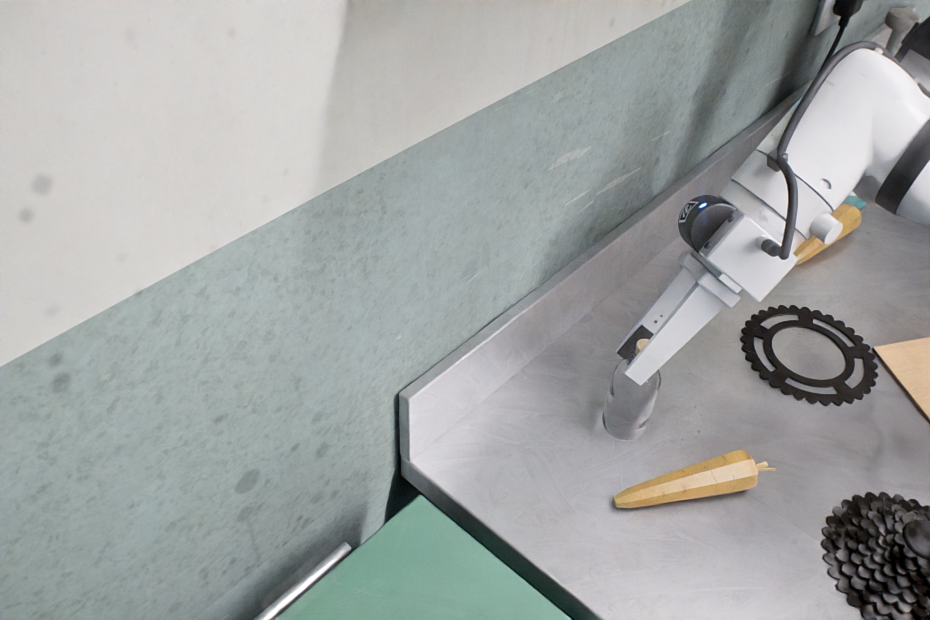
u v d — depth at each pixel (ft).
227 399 1.535
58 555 1.392
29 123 0.977
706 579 1.971
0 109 0.941
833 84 1.868
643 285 2.753
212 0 1.085
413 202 1.673
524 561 2.003
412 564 1.898
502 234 2.031
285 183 1.368
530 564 1.989
